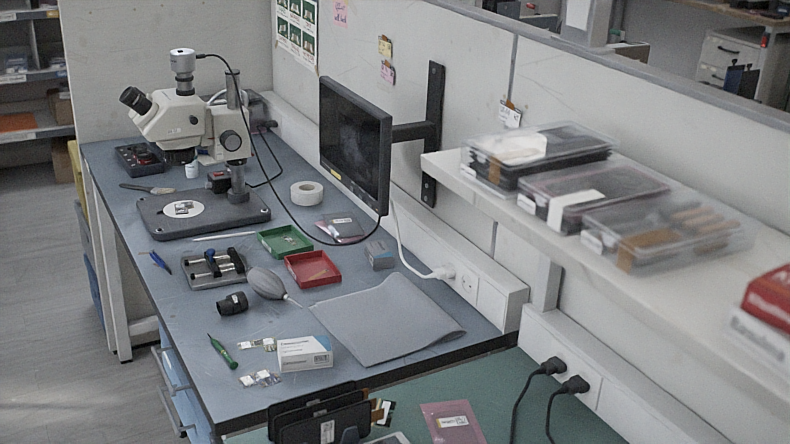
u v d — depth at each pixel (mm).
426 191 1660
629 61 1120
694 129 1015
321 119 1606
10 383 2390
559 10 5289
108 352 2559
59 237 3268
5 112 3786
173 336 1374
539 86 1281
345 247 1701
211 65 2303
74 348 2570
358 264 1636
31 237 3258
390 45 1694
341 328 1405
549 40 1233
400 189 1775
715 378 1060
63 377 2430
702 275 818
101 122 2212
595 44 1162
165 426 2250
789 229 916
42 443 2160
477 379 1298
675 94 1032
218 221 1738
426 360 1347
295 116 2211
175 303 1471
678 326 728
